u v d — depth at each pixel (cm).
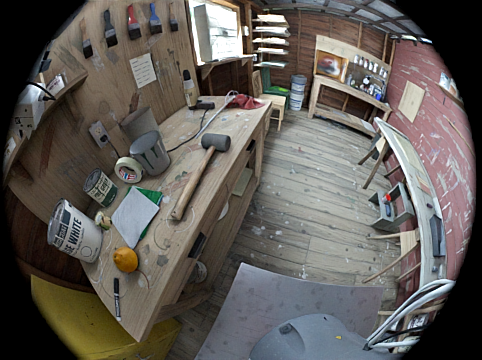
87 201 37.4
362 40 86.8
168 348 46.2
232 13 58.8
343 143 190.6
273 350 11.5
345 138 199.5
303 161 167.8
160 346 36.8
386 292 55.2
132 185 43.7
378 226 100.0
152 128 51.8
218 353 14.0
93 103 28.6
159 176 45.2
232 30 73.3
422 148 61.8
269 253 107.7
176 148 53.6
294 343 11.6
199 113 72.5
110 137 43.5
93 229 27.3
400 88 82.4
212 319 74.8
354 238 103.2
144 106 55.4
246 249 111.3
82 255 19.9
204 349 14.6
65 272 20.1
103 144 38.2
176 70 62.7
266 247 111.1
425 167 57.9
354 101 201.3
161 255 29.2
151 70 47.9
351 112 224.1
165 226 34.1
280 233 117.5
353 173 151.7
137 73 41.7
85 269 21.8
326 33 119.5
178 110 80.0
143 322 17.0
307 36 143.8
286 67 219.4
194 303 54.7
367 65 116.2
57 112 13.2
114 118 42.0
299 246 108.4
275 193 142.6
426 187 43.0
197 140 55.9
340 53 135.4
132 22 18.3
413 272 38.9
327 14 79.7
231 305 22.0
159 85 57.8
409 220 77.7
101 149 40.7
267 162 169.5
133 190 40.1
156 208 36.1
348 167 158.4
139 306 19.8
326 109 220.8
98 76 24.2
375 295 15.9
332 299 19.6
